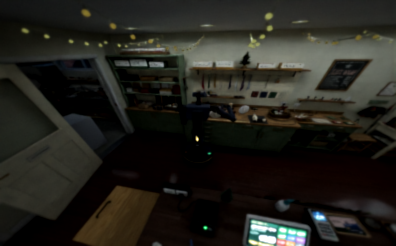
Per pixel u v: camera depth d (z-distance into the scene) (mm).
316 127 2218
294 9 920
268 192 1846
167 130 3029
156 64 2182
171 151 2614
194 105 1695
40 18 1105
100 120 3810
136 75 2493
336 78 2052
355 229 826
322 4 823
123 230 1030
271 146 2401
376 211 1619
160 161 2380
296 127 1984
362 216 896
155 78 2404
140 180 2034
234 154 2524
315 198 1767
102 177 2088
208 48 2100
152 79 2385
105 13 976
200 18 1155
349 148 2557
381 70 1894
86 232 1020
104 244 956
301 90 2277
